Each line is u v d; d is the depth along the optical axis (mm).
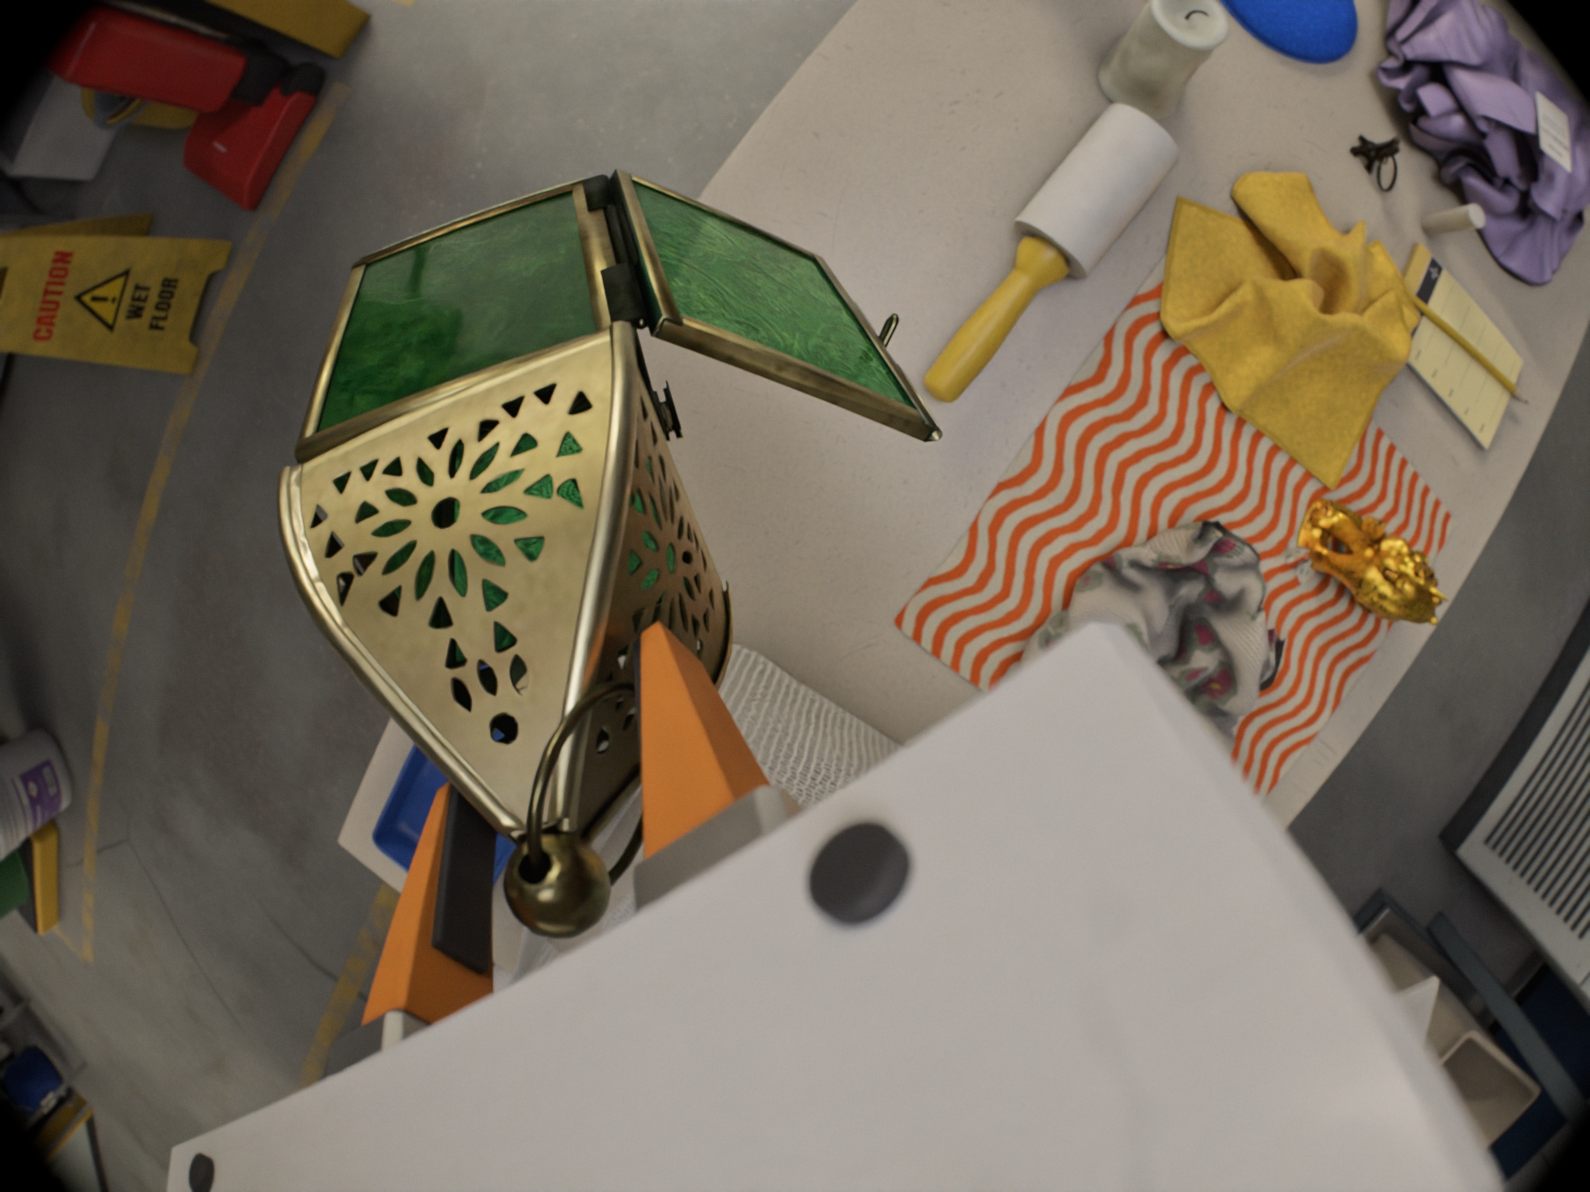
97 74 724
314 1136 58
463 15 1212
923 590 528
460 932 102
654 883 73
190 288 1310
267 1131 62
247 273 1369
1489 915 1452
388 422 120
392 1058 59
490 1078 52
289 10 1006
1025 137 453
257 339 1402
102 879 1864
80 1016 2154
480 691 107
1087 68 436
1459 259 428
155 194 1336
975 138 457
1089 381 486
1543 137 307
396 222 1326
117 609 1599
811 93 459
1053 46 434
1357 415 467
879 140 463
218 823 1708
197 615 1569
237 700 1607
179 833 1743
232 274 1372
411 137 1282
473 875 112
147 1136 2347
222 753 1651
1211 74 425
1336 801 1421
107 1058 2202
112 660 1639
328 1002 1813
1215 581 472
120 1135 2436
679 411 516
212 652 1586
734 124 1242
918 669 542
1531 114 308
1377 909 1421
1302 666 514
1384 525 423
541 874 99
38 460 1534
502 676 107
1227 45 416
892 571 528
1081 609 478
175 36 833
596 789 113
